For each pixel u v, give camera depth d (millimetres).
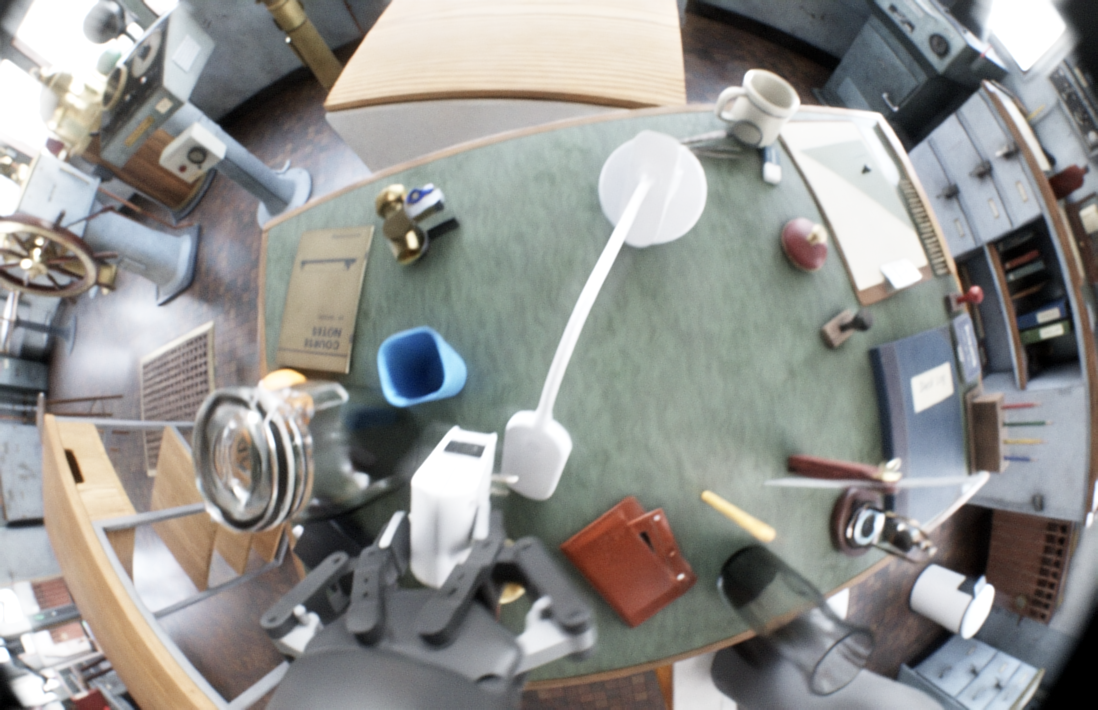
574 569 363
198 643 1196
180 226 1523
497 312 416
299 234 468
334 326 429
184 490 841
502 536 172
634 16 575
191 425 1021
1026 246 558
